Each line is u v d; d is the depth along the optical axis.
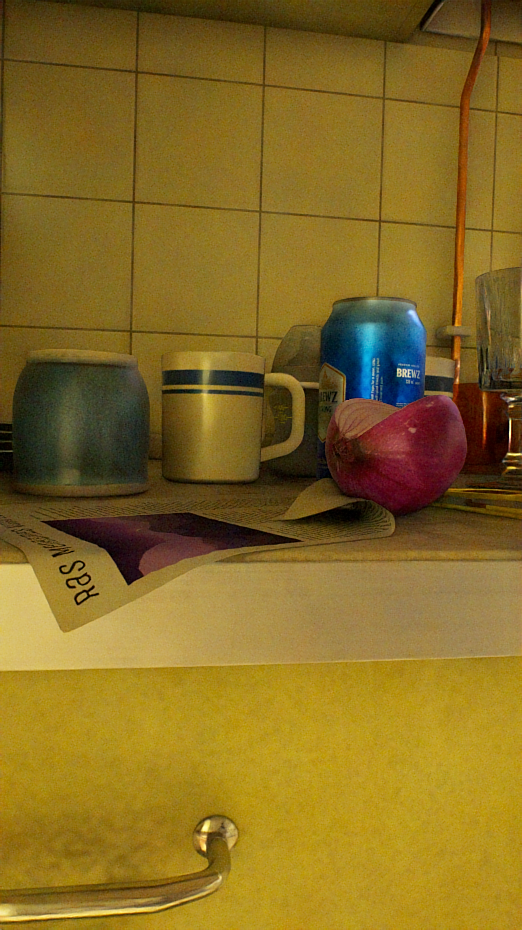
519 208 0.863
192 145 0.794
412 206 0.841
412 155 0.836
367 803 0.270
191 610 0.229
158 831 0.257
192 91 0.790
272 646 0.234
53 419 0.382
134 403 0.402
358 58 0.818
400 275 0.844
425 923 0.277
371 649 0.240
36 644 0.221
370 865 0.272
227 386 0.488
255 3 0.754
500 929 0.283
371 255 0.836
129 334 0.797
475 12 0.834
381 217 0.835
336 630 0.237
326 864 0.269
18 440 0.397
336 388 0.409
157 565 0.223
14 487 0.401
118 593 0.215
